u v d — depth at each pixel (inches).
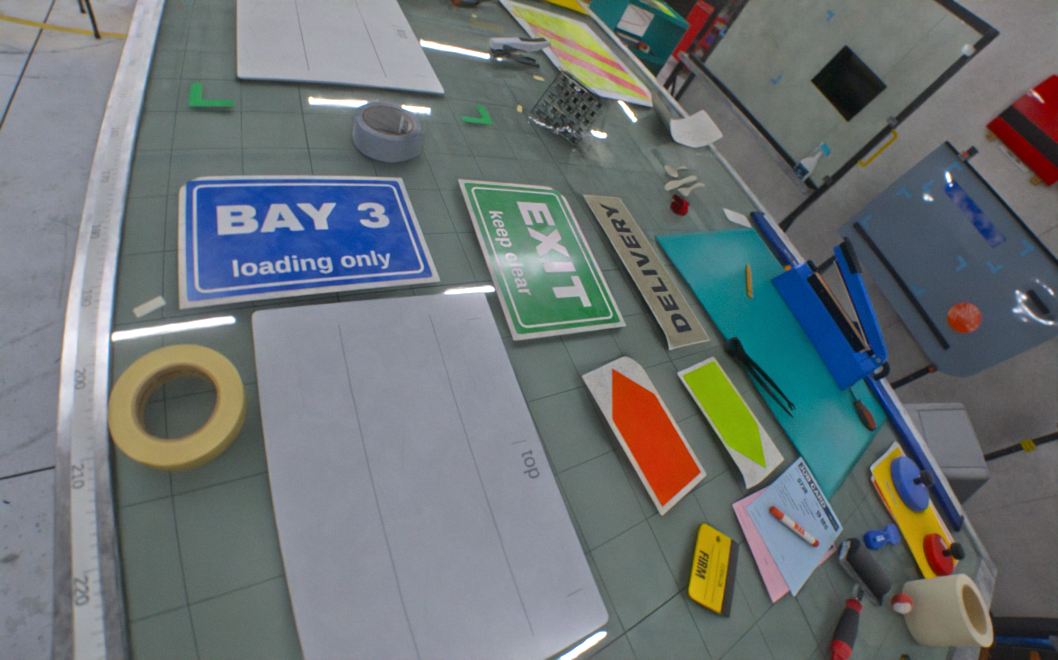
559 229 28.78
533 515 17.98
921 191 72.90
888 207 78.79
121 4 69.87
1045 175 63.98
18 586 28.64
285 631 12.59
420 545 15.50
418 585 14.73
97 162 17.31
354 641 12.93
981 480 47.57
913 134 82.77
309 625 12.62
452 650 14.01
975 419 81.00
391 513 15.67
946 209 69.82
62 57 57.47
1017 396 73.54
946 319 73.07
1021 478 73.90
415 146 26.19
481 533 16.69
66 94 54.40
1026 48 63.01
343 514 14.93
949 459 50.87
